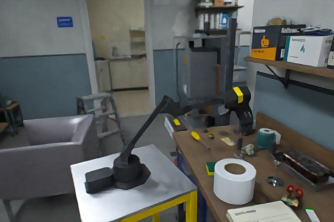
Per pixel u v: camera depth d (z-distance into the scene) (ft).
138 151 4.215
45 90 12.849
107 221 2.648
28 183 5.708
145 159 3.936
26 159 5.486
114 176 3.433
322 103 3.396
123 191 3.147
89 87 13.273
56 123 7.272
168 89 14.274
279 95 4.324
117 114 9.827
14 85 12.442
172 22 12.945
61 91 13.040
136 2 20.114
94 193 3.124
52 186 5.857
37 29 11.747
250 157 3.706
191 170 3.514
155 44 13.177
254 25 4.892
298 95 3.850
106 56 21.172
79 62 12.697
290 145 4.045
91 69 12.914
